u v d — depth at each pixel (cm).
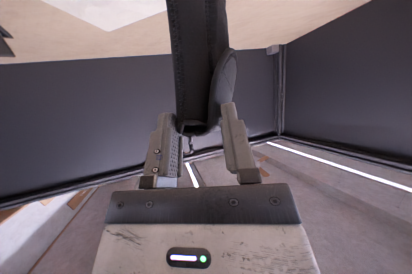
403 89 37.0
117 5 25.2
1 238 115.7
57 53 39.3
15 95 44.0
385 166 43.1
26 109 46.0
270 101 74.8
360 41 40.8
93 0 23.3
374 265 146.5
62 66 44.7
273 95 73.9
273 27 43.5
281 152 442.3
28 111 46.4
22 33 28.9
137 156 63.9
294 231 5.2
